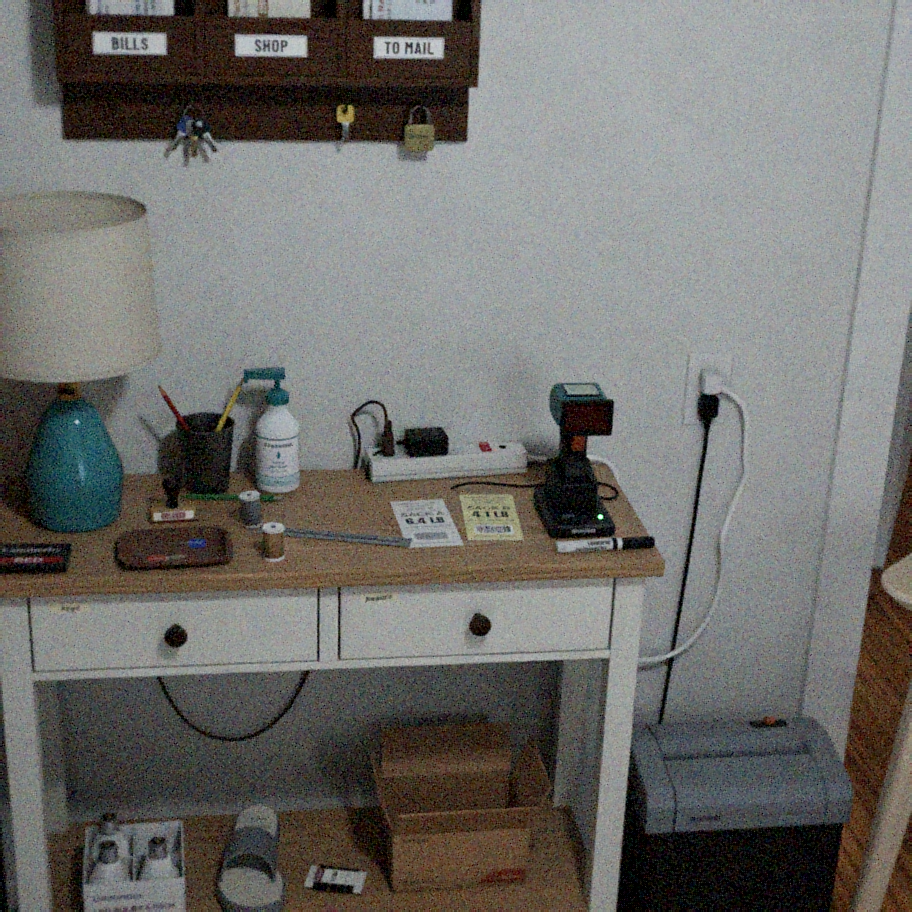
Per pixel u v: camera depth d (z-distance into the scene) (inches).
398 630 83.21
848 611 101.54
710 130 89.17
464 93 85.99
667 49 87.12
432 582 81.55
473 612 83.44
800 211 91.71
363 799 102.48
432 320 91.04
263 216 87.43
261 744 99.89
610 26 86.22
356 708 99.89
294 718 99.53
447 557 82.49
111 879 88.92
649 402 94.87
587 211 89.92
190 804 100.80
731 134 89.43
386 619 82.87
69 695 96.72
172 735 98.76
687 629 101.14
